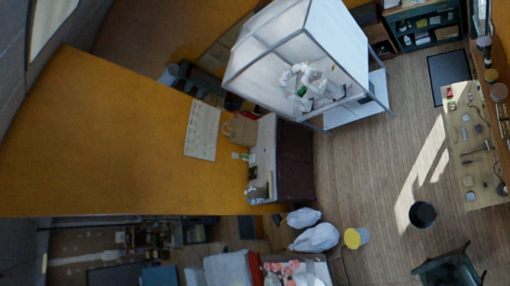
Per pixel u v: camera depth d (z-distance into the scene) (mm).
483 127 1899
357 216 2542
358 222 2525
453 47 3050
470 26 2600
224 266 1629
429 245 2480
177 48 957
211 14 1041
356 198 2591
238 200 1532
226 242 2322
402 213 2560
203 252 2193
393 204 2582
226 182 1400
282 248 2395
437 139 2754
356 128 2792
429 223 2469
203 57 1384
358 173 2660
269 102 1591
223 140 1425
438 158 2704
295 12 1378
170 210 626
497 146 1199
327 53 1314
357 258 2422
